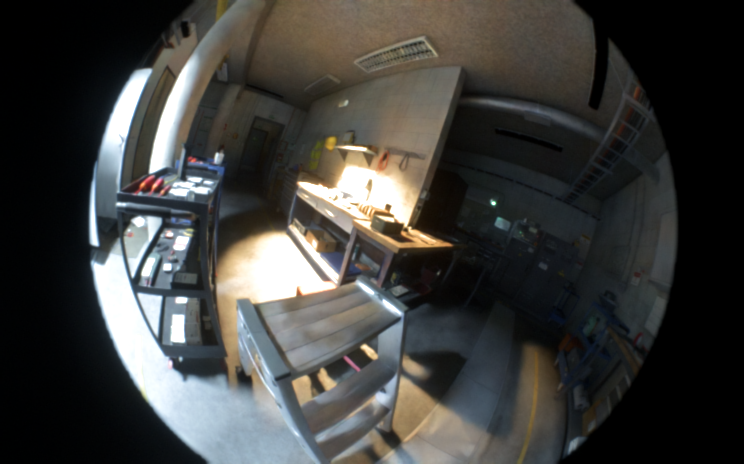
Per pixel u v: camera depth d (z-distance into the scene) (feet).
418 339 4.550
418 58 5.067
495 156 12.129
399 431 1.732
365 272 6.444
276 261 5.738
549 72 2.527
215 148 8.747
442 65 5.203
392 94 6.963
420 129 5.913
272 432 1.017
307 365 0.796
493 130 8.618
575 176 6.927
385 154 6.660
